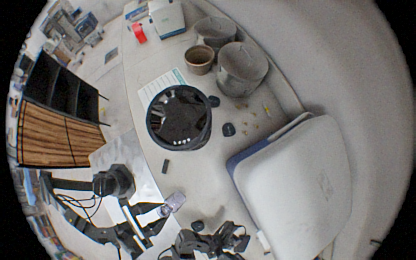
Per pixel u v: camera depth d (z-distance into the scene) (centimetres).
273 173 15.4
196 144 23.8
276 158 16.0
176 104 26.3
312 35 19.0
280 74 37.8
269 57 39.3
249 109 45.5
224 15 44.9
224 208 38.4
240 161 25.1
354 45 9.4
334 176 15.0
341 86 18.5
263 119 44.8
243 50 35.0
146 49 51.6
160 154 41.8
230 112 45.1
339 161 15.5
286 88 38.0
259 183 15.1
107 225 103.8
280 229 13.4
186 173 40.7
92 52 167.3
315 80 26.3
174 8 36.9
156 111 25.3
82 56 168.2
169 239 45.0
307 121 22.4
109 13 166.7
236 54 34.5
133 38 54.2
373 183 10.3
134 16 55.2
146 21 57.9
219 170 41.1
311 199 14.3
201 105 25.5
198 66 38.1
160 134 24.3
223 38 37.0
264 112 45.4
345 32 9.7
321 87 25.3
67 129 55.6
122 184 45.1
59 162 35.2
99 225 101.5
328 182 14.8
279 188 14.9
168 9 36.2
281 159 15.8
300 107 35.6
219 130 43.8
